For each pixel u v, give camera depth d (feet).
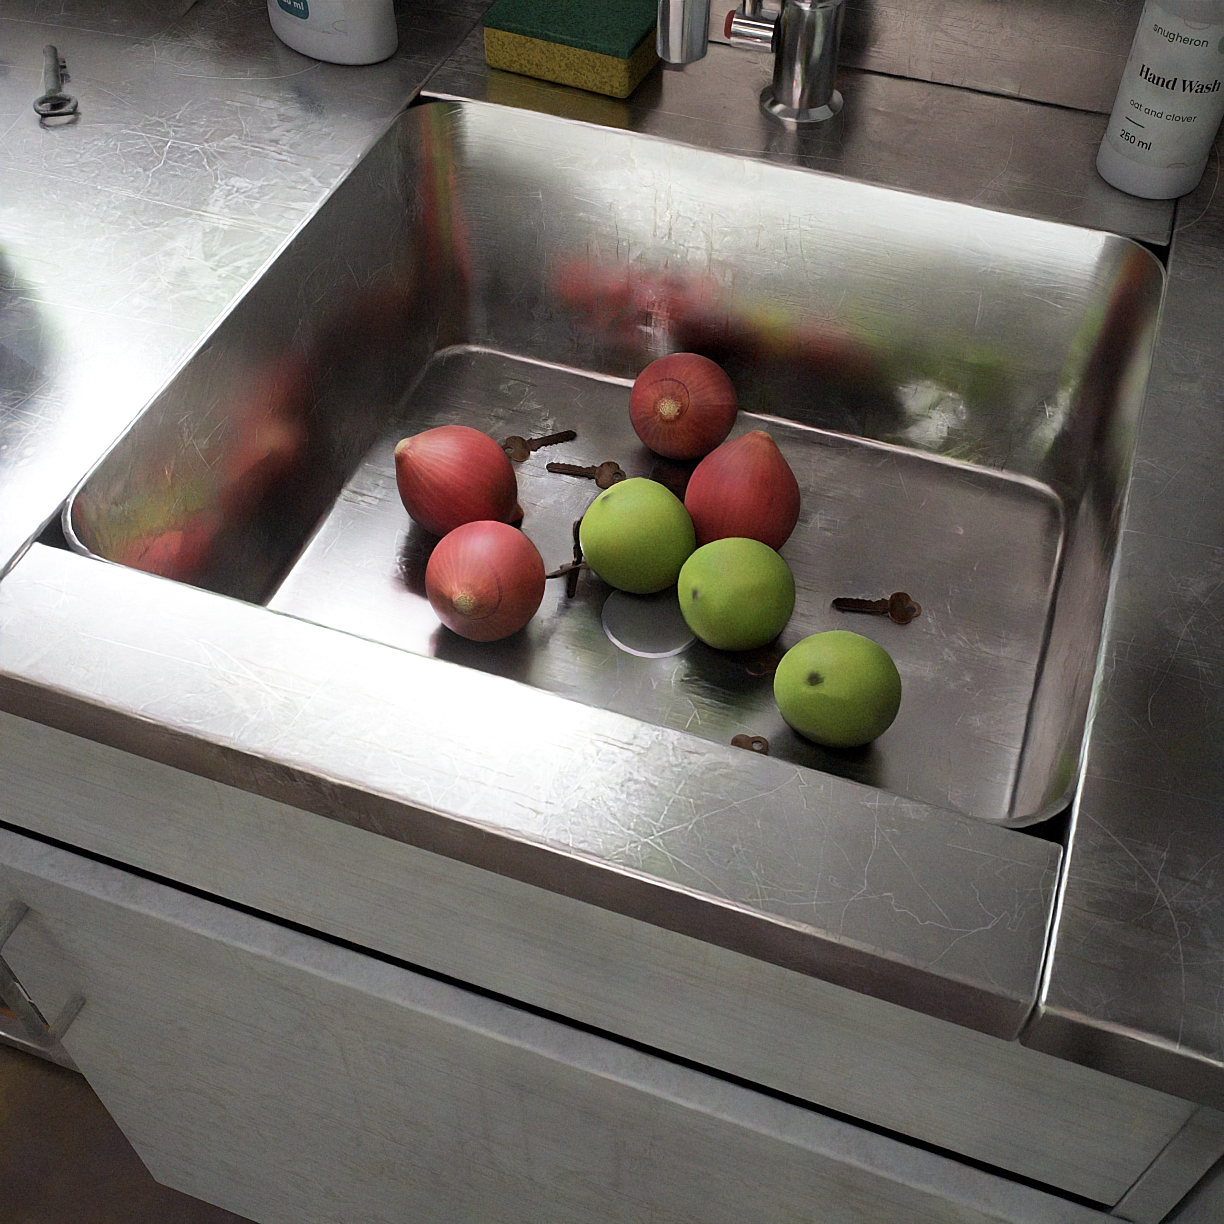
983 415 3.018
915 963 1.666
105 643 1.966
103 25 3.083
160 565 2.449
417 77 2.953
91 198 2.659
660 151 2.822
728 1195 2.476
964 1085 2.015
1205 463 2.218
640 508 2.719
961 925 1.696
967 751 2.636
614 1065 2.288
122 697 1.906
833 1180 2.263
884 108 2.889
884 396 3.072
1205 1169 1.950
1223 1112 1.823
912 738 2.654
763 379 3.154
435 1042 2.428
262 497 2.739
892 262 2.823
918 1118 2.145
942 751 2.636
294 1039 2.672
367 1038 2.530
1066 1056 1.692
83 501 2.181
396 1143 2.926
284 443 2.766
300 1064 2.768
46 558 2.068
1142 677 1.942
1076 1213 2.144
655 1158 2.468
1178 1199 2.044
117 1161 4.349
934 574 2.923
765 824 1.785
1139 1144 1.963
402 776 1.827
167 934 2.497
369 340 3.009
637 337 3.191
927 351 2.948
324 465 2.963
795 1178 2.312
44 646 1.961
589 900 1.823
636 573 2.751
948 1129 2.137
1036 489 3.083
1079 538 2.730
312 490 2.940
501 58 2.942
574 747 1.859
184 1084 3.153
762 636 2.684
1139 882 1.736
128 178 2.703
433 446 2.809
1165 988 1.646
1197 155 2.623
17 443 2.225
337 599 2.865
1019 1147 2.098
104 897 2.480
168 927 2.470
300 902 2.359
